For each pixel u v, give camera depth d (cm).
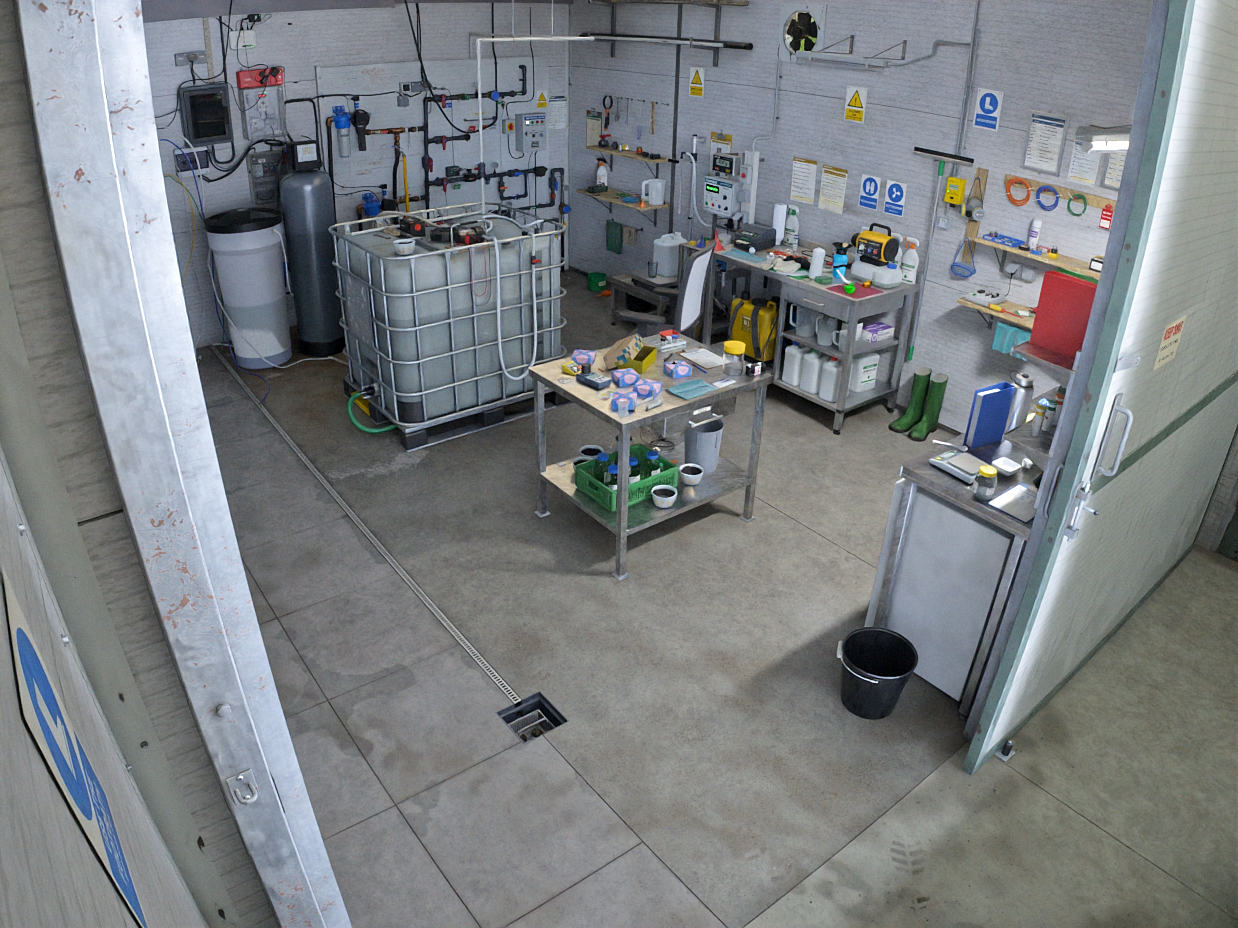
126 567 79.0
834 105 522.6
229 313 565.8
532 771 286.3
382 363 483.5
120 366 64.0
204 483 81.0
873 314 500.8
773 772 288.5
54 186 55.4
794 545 413.2
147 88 63.4
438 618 356.9
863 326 530.8
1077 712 312.5
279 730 98.7
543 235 481.8
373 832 260.0
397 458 478.2
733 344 389.3
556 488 409.2
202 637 78.3
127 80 62.1
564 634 350.9
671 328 537.3
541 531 417.9
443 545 404.5
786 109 554.1
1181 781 278.4
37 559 69.1
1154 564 354.4
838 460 491.2
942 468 297.2
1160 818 264.3
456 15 642.0
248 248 538.4
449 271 455.3
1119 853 252.8
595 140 726.4
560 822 267.8
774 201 588.2
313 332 600.1
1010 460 299.4
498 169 720.9
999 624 287.0
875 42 483.5
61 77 52.6
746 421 532.8
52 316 65.9
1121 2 362.8
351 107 618.2
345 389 545.0
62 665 61.4
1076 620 293.0
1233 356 311.7
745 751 297.0
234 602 88.3
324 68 592.2
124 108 62.9
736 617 363.7
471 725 304.1
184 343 74.4
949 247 489.3
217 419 515.9
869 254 496.4
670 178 666.3
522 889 244.8
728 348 386.8
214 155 568.4
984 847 258.6
